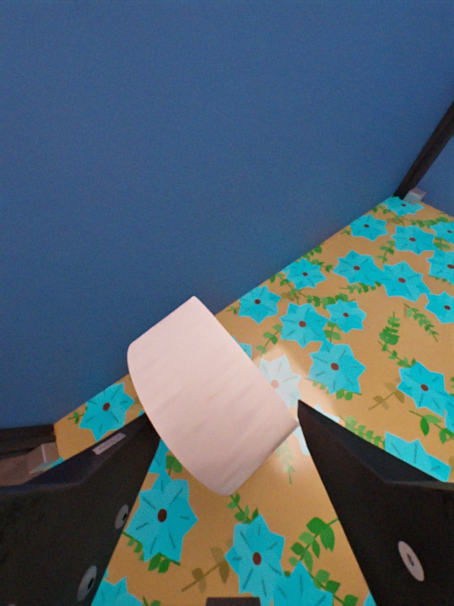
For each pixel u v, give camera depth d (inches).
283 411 3.67
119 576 10.54
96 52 4.43
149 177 6.79
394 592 2.12
